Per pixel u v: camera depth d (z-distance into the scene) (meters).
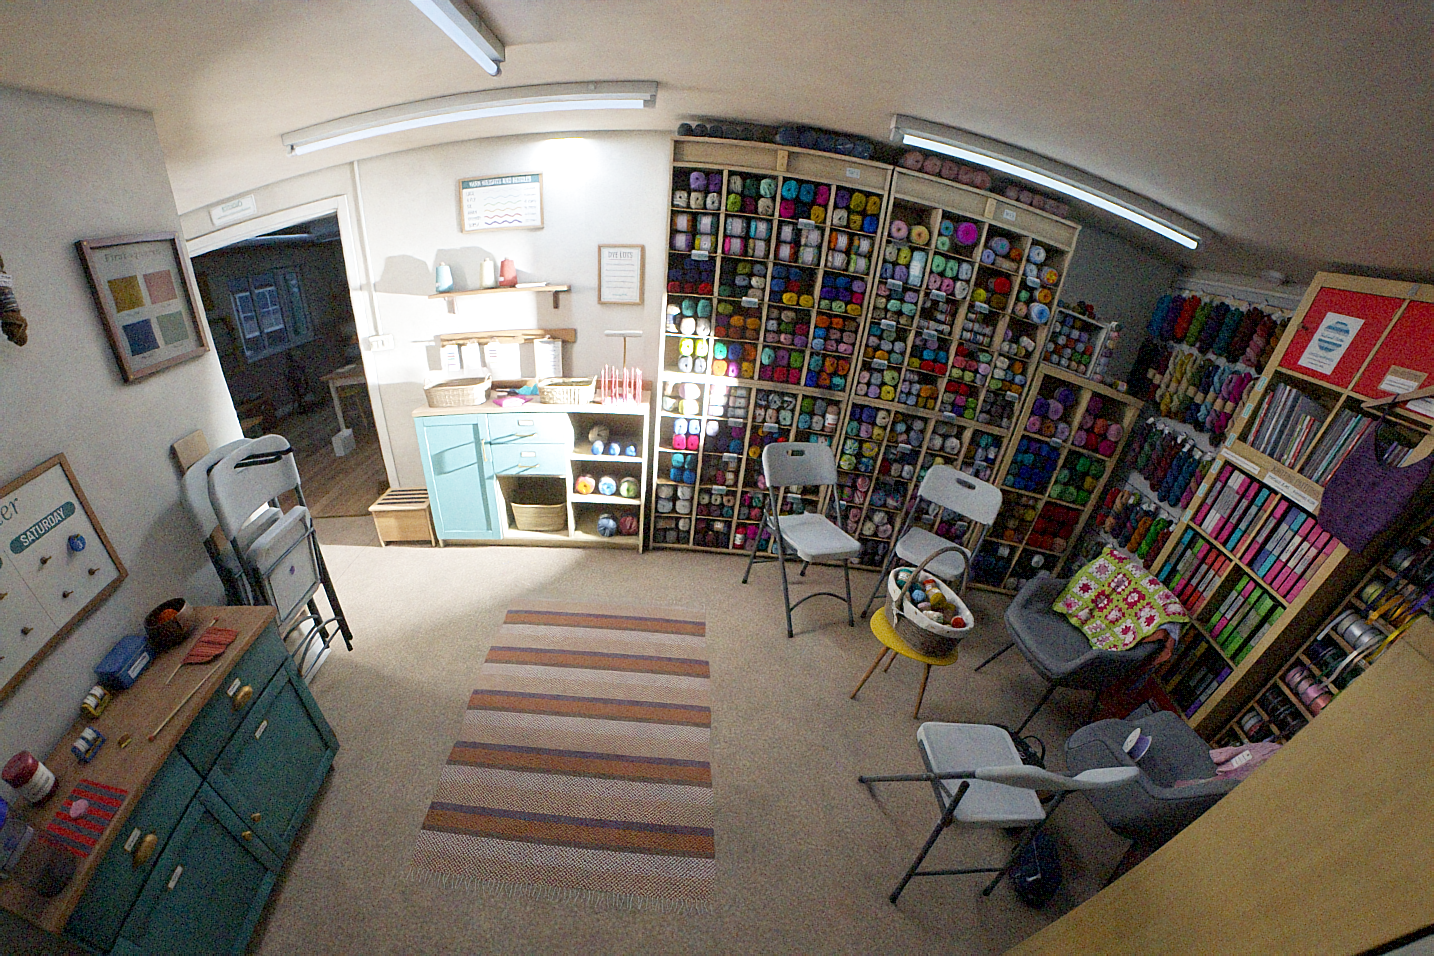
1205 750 1.305
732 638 2.541
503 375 2.692
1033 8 0.425
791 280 1.932
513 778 1.936
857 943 1.510
